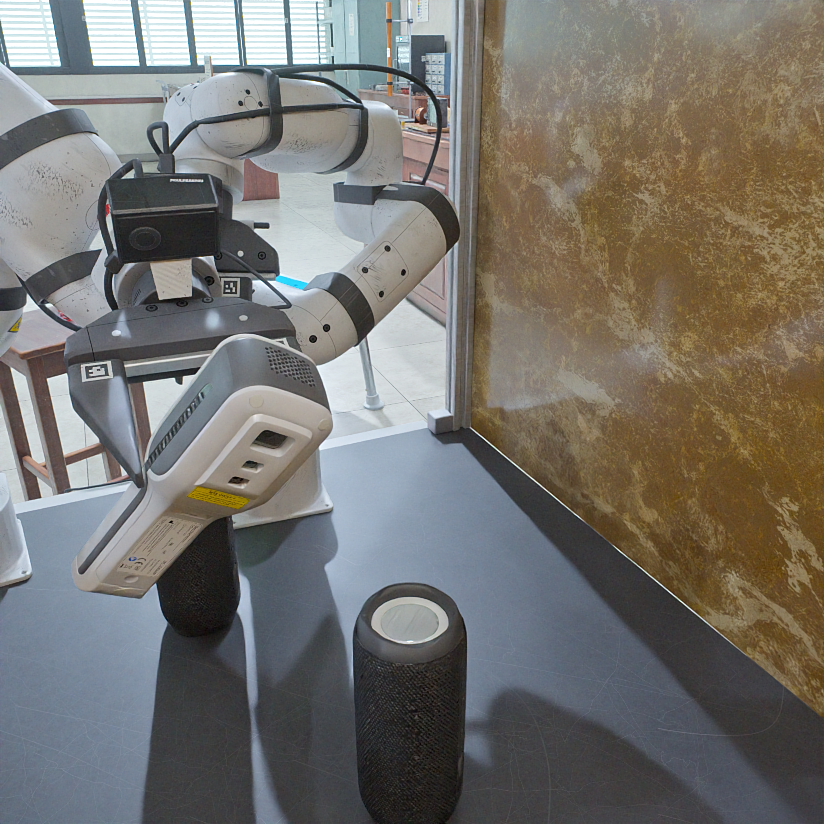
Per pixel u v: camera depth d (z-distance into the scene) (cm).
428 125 383.6
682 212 69.9
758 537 68.8
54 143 58.5
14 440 216.6
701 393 71.9
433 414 114.5
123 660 72.5
